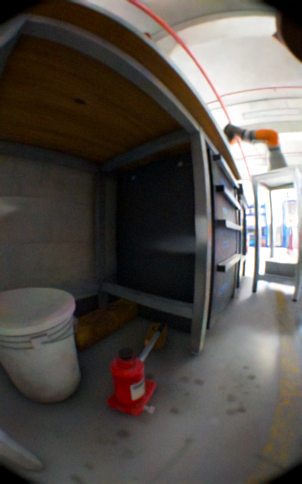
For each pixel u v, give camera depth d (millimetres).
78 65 195
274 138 866
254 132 997
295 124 1958
